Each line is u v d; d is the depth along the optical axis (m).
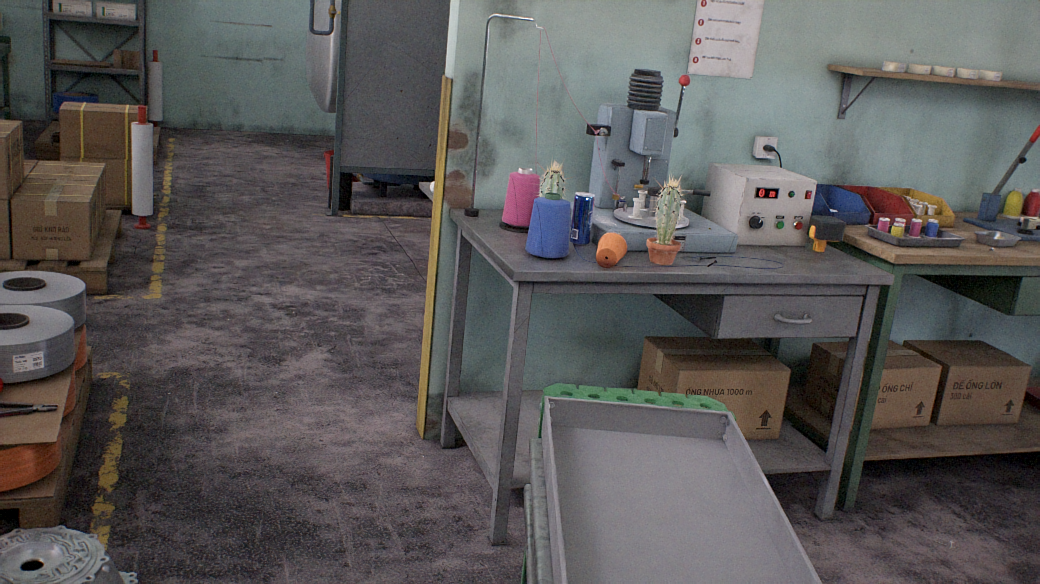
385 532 2.824
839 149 3.563
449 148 3.144
